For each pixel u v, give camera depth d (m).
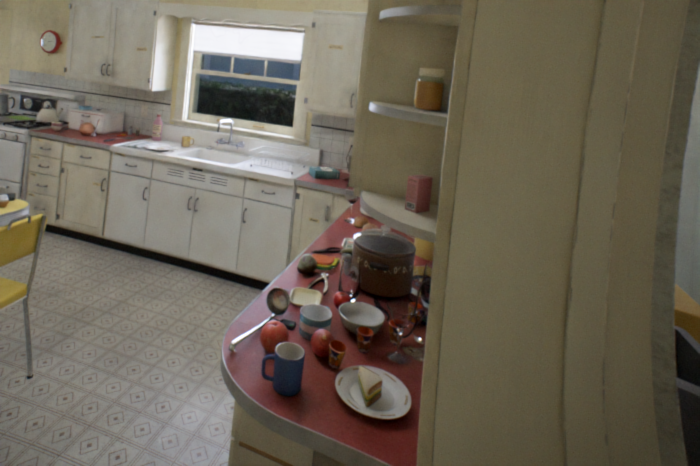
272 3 4.028
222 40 4.548
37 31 5.327
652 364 0.576
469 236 0.628
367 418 1.247
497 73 0.615
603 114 0.567
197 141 4.550
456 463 0.639
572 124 0.588
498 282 0.617
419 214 1.279
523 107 0.605
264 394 1.287
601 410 0.576
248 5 4.107
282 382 1.286
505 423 0.618
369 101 1.457
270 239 3.690
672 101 0.563
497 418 0.621
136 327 3.167
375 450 1.156
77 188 4.355
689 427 1.731
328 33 3.840
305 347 1.508
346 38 3.789
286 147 4.230
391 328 1.573
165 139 4.675
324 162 4.177
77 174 4.355
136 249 4.229
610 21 0.565
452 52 1.374
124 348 2.947
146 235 4.089
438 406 0.645
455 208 0.634
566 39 0.589
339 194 3.515
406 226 1.179
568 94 0.589
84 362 2.802
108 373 2.727
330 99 3.838
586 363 0.578
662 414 0.576
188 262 4.045
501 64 0.613
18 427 2.380
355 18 3.775
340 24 3.797
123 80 4.543
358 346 1.517
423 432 0.660
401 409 1.269
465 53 0.635
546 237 0.598
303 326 1.553
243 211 3.736
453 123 0.641
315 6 3.895
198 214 3.912
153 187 4.064
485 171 0.621
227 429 2.413
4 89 5.278
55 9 5.237
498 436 0.622
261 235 3.716
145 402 2.539
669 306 0.568
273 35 4.362
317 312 1.630
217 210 3.851
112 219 4.212
